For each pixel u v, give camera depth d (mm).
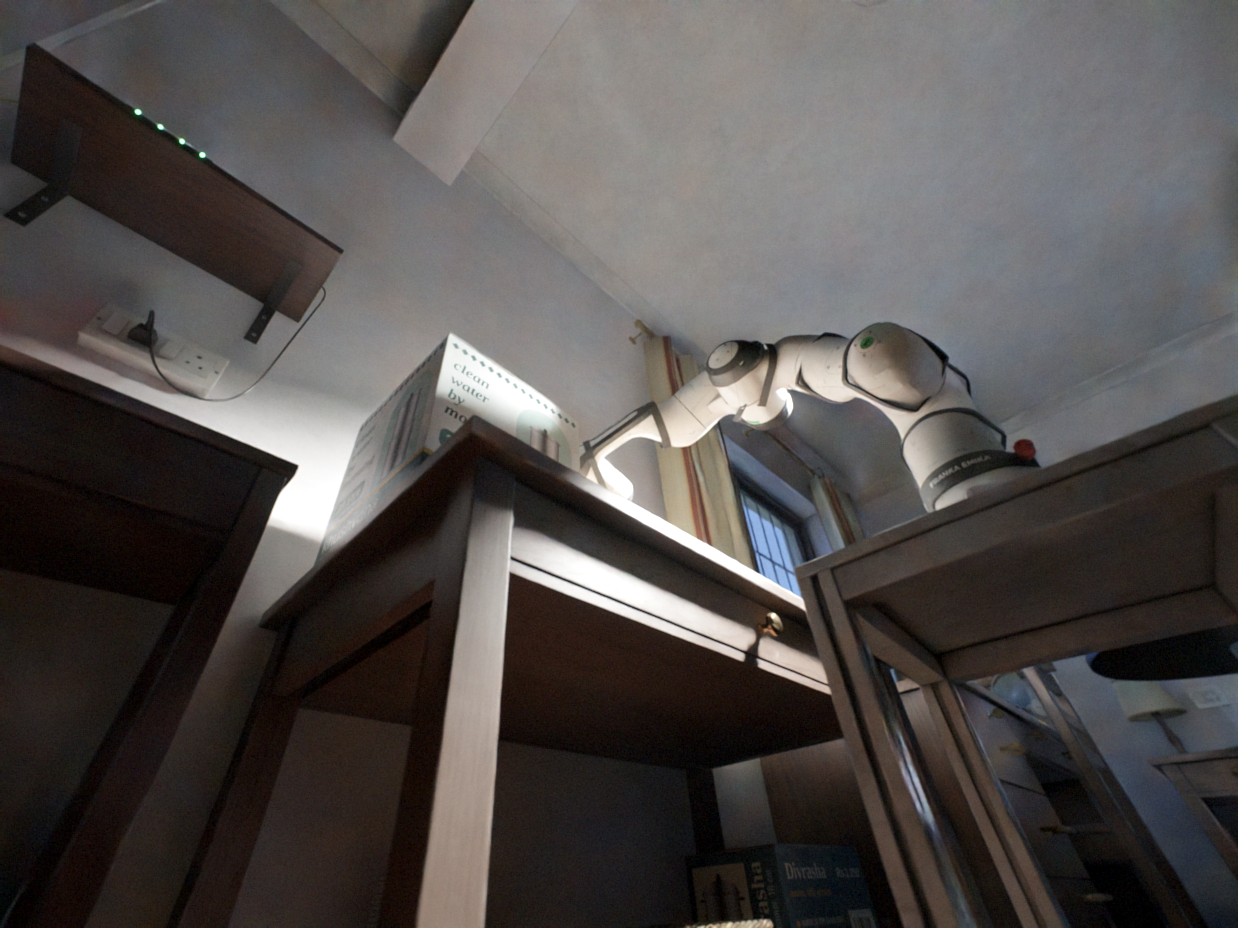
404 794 388
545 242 2411
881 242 2592
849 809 1392
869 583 542
